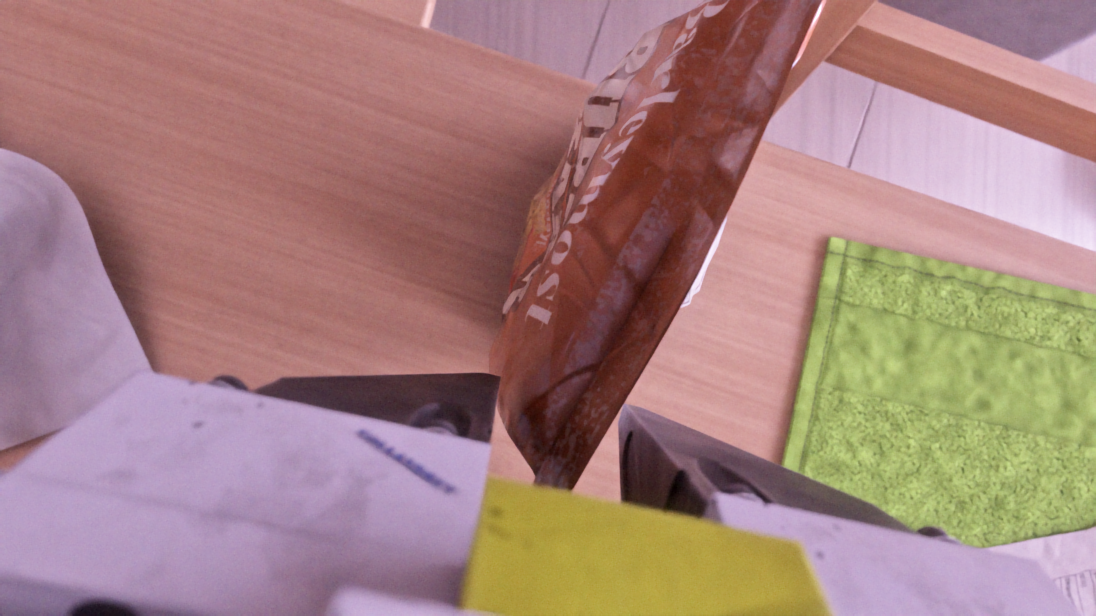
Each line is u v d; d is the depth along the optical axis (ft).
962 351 1.100
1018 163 3.581
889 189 1.118
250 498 0.210
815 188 1.118
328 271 1.118
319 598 0.179
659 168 0.469
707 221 0.415
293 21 1.124
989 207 3.579
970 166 3.582
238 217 1.119
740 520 0.256
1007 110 1.353
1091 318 1.101
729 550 0.183
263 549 0.189
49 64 1.124
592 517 0.182
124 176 1.121
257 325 1.117
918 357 1.101
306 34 1.123
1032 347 1.100
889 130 3.585
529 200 1.119
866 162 3.583
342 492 0.222
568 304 0.470
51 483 0.193
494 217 1.119
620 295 0.446
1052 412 1.099
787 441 1.107
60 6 1.125
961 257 1.116
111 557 0.176
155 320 1.118
